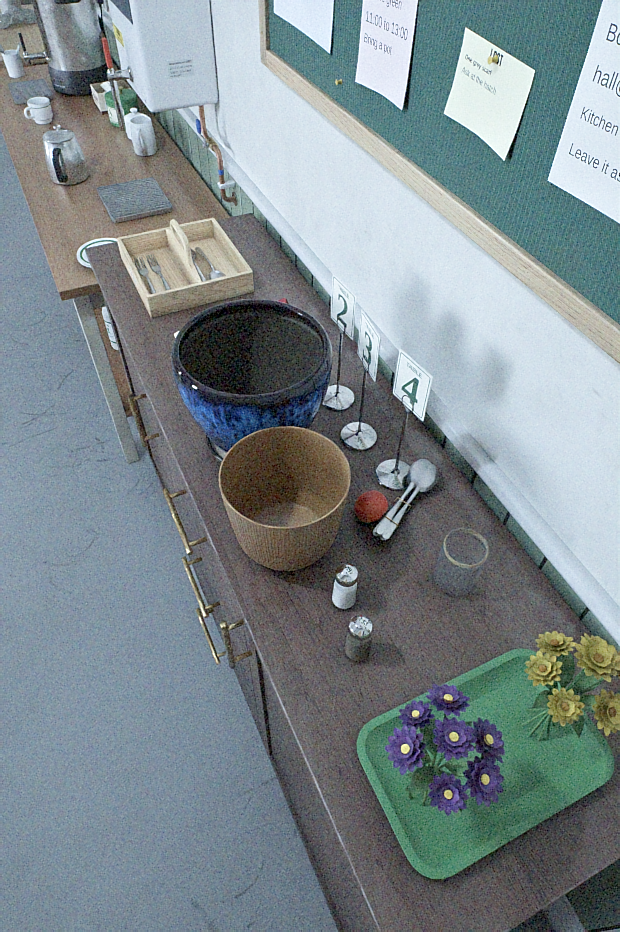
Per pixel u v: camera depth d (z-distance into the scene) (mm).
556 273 763
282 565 922
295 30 1168
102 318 2420
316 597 943
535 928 1394
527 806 755
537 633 911
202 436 1155
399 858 726
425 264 1046
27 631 1832
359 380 1262
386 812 737
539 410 897
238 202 1835
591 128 649
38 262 3096
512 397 945
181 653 1796
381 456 1130
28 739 1637
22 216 3384
